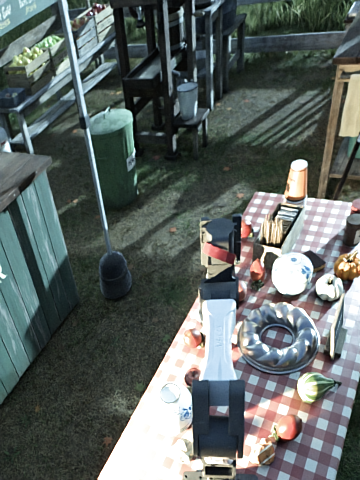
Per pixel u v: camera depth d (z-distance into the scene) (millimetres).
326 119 4051
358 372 1165
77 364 2738
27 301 2618
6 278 2420
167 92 3809
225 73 4801
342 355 1210
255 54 5336
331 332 1143
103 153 3486
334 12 5337
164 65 3678
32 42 6083
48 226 2625
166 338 2722
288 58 5171
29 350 2742
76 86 2256
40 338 2811
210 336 738
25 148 5127
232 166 3859
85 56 5316
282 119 4230
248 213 1726
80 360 2756
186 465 1101
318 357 1223
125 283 3000
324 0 5697
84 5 8635
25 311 2623
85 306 3073
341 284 1322
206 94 5008
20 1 4792
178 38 3989
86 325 2961
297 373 1204
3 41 8602
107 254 3027
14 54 5864
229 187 3665
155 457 1134
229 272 821
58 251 2764
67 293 2954
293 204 1565
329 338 1235
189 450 1096
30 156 2492
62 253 2805
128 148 3523
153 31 4133
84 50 5336
